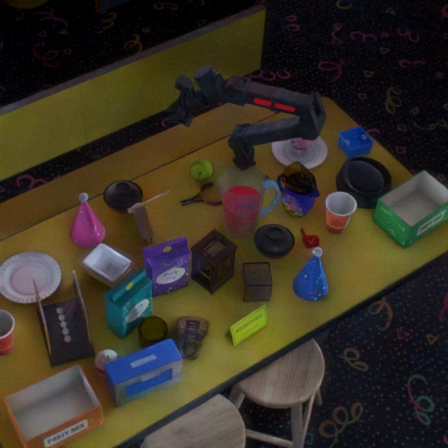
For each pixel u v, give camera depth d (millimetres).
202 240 2457
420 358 3272
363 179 2736
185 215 2699
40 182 3754
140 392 2278
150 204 2722
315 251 2416
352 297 2528
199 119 3385
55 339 2378
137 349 2394
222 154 2868
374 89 4205
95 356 2375
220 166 2834
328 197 2624
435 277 3511
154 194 2749
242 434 2565
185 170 2818
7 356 2365
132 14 4499
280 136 2660
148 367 2231
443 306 3424
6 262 2546
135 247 2614
